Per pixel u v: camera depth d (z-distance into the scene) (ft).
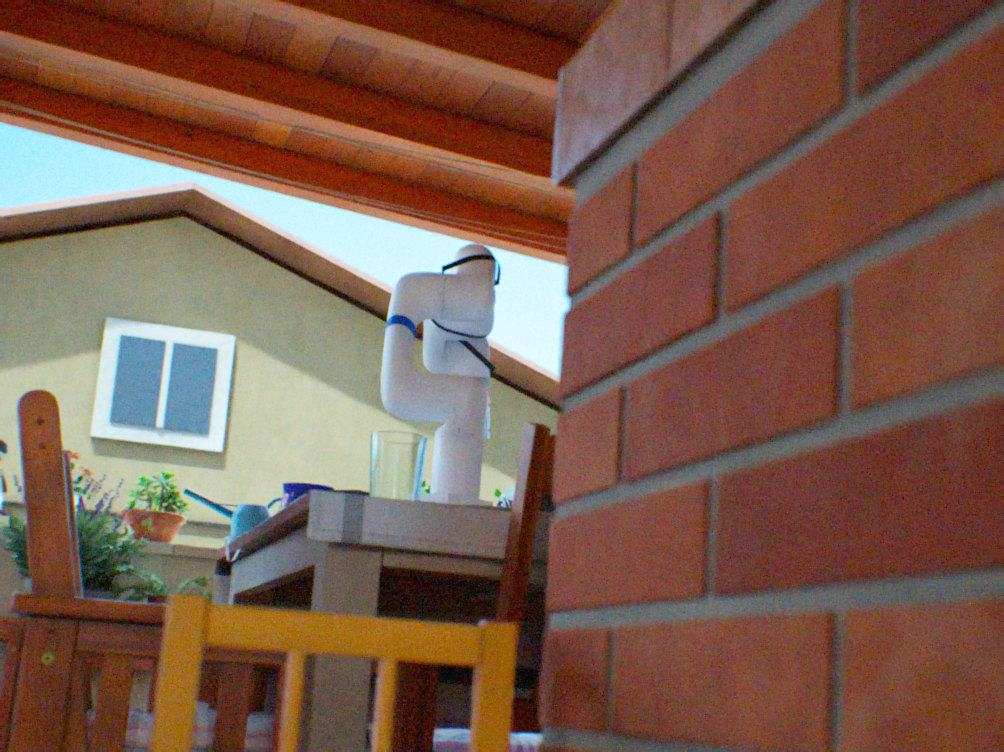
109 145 15.129
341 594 5.719
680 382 2.674
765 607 2.267
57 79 14.644
